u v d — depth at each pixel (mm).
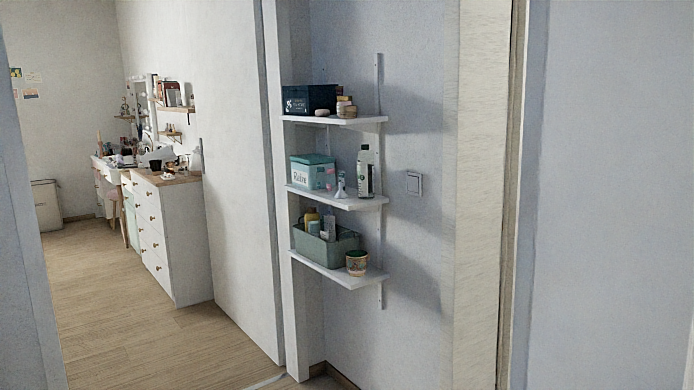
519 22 1525
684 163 268
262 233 2375
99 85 5389
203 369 2481
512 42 1539
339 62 1927
